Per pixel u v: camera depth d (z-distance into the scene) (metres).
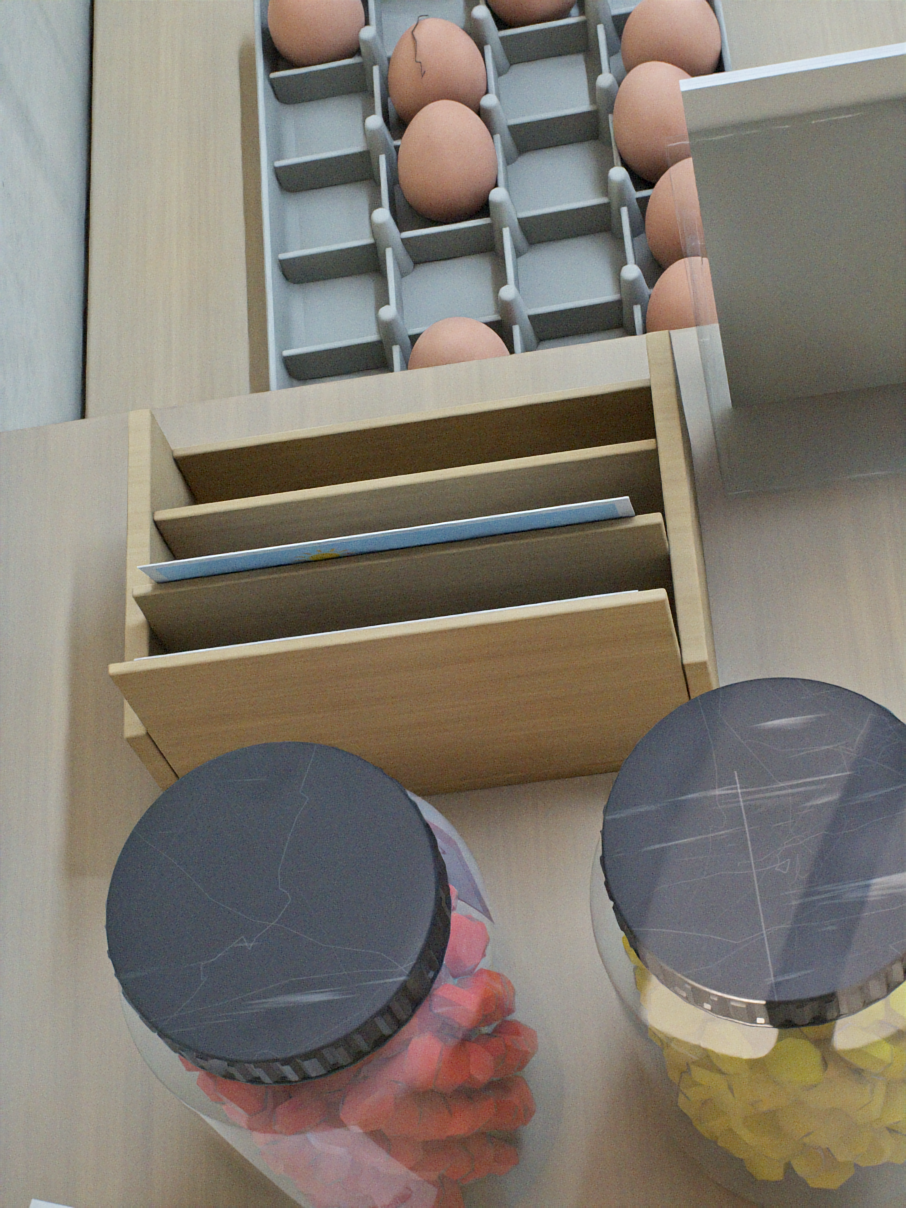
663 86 0.993
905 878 0.571
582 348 0.864
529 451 0.829
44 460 0.885
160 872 0.608
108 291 1.070
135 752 0.753
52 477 0.880
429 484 0.772
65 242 1.069
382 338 1.001
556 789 0.786
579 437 0.823
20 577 0.862
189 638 0.769
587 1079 0.739
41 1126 0.764
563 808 0.782
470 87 1.039
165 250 1.075
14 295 0.983
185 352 1.047
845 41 1.060
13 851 0.812
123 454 0.879
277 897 0.599
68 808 0.815
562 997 0.752
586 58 1.077
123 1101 0.763
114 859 0.803
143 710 0.728
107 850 0.805
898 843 0.576
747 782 0.590
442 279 1.035
